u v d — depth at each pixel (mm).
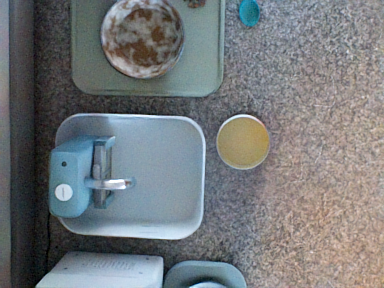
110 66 1031
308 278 1055
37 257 1092
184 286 1067
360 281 1048
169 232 1003
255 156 1031
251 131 1026
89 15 1022
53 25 1033
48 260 1091
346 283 1051
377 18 987
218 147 1021
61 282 926
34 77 1048
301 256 1051
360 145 1017
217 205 1051
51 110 1053
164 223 1043
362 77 1002
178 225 1034
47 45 1038
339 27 994
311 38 1000
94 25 1024
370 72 999
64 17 1029
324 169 1027
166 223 1043
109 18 986
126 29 1013
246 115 1014
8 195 984
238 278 1041
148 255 1074
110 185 908
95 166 946
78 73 1037
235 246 1059
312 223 1042
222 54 1008
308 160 1028
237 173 1041
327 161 1025
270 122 1024
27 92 1017
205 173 1045
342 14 991
